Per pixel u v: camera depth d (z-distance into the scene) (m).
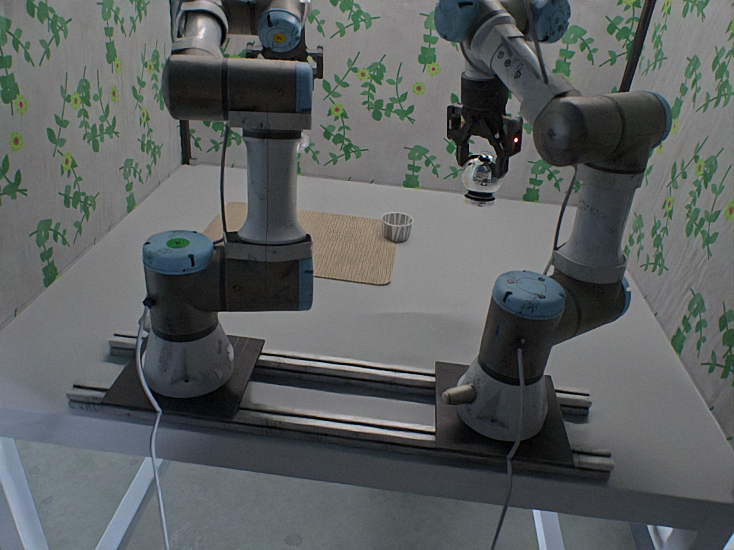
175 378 0.792
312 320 1.047
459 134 0.989
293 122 0.705
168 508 1.733
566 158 0.642
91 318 0.997
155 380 0.794
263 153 0.714
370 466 0.795
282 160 0.721
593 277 0.755
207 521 1.707
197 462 0.840
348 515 1.765
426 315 1.091
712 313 0.949
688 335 1.016
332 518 1.751
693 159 1.073
